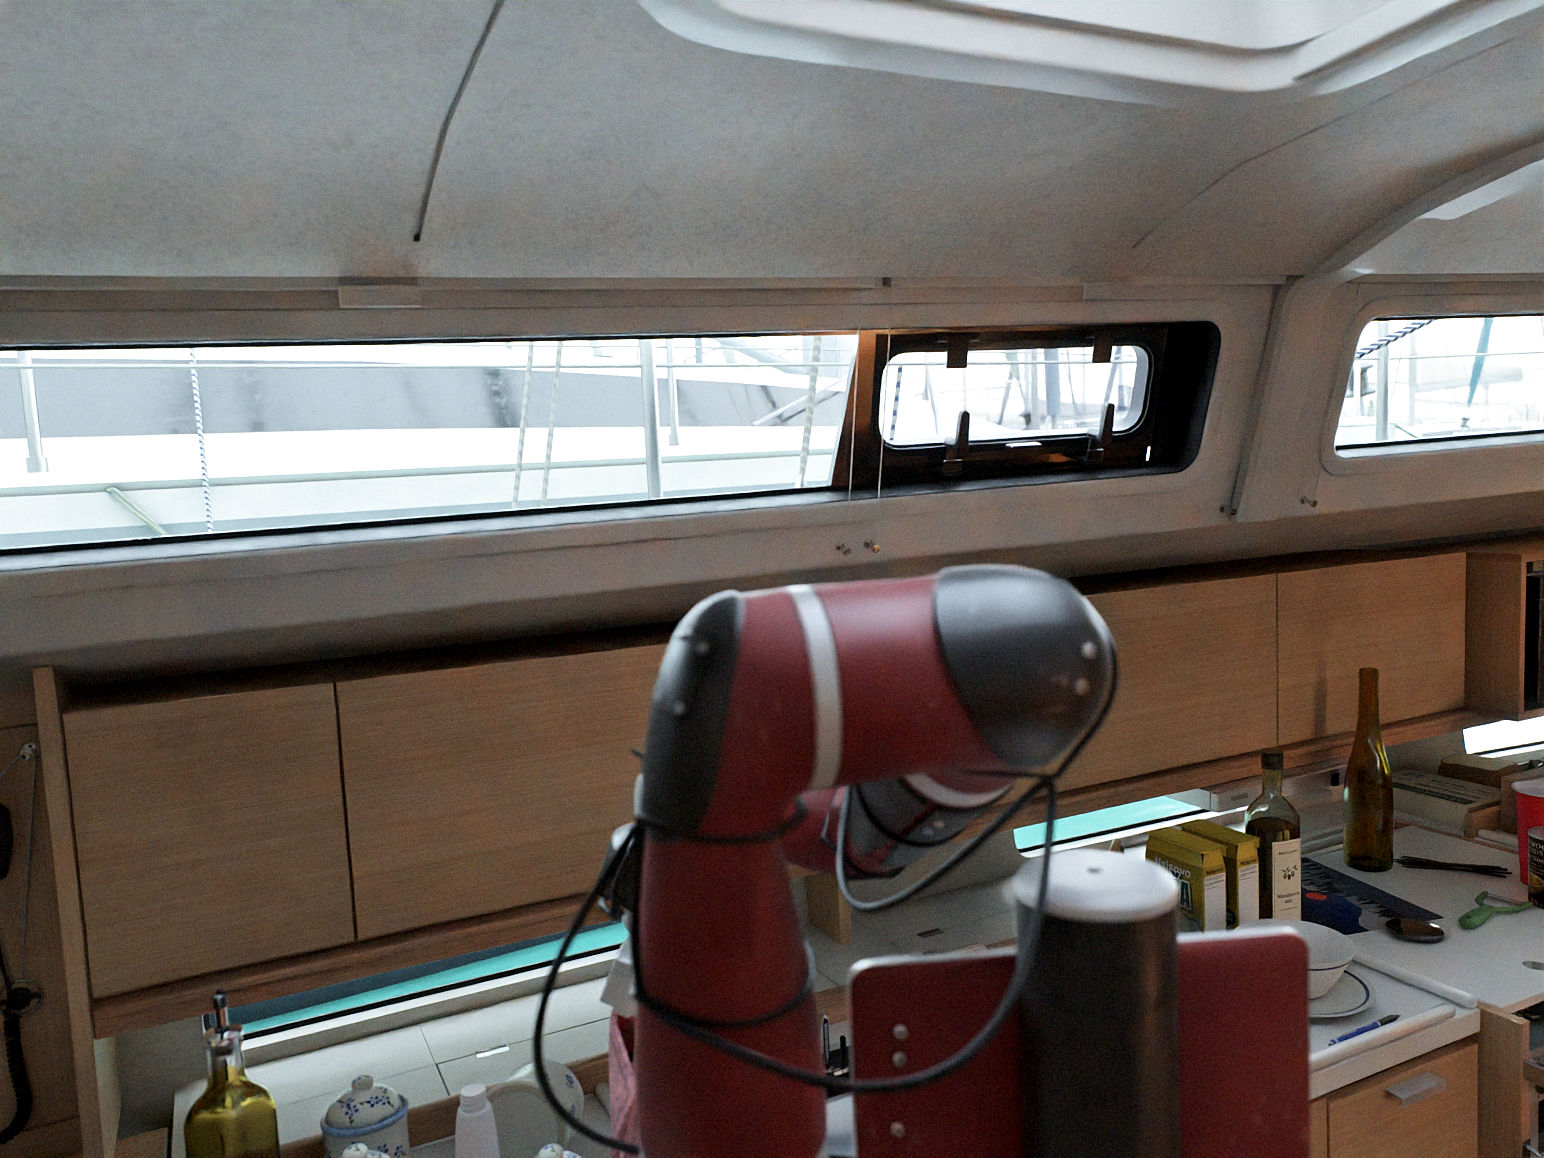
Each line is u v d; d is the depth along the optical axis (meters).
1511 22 0.910
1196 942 0.623
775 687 0.534
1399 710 2.157
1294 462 1.668
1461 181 1.314
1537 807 1.854
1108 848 2.123
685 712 0.542
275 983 1.295
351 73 0.788
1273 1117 0.631
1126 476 1.550
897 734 0.548
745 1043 0.574
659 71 0.831
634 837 0.563
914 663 0.546
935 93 0.921
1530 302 1.737
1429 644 2.184
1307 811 2.299
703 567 1.349
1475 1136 1.502
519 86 0.832
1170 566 2.005
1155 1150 0.570
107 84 0.771
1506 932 1.713
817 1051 0.617
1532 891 1.806
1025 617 0.558
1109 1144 0.566
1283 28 0.887
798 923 0.604
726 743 0.535
